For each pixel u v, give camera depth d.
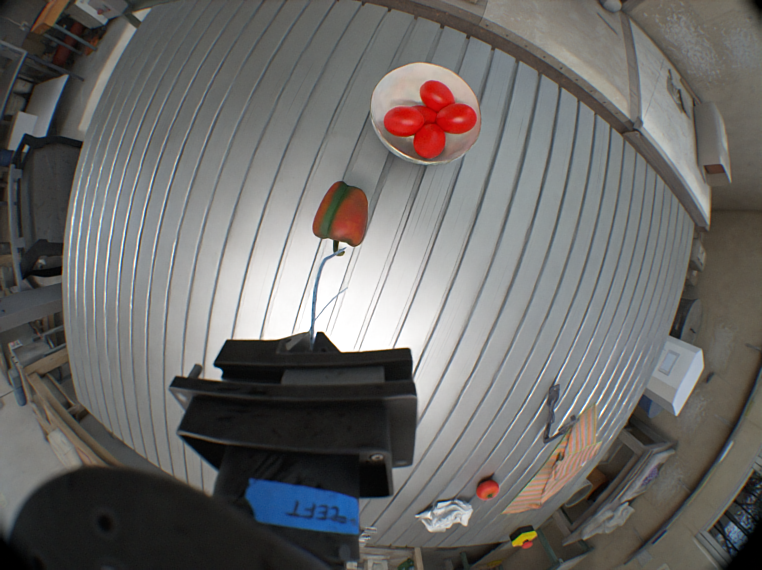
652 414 1.035
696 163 0.506
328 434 0.075
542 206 0.416
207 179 0.395
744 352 0.478
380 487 0.102
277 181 0.412
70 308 0.415
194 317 0.425
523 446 0.485
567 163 0.406
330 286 0.424
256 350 0.107
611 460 1.344
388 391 0.086
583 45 0.456
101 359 0.434
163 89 0.364
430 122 0.350
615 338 0.458
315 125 0.391
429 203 0.411
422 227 0.416
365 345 0.438
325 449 0.070
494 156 0.413
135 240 0.403
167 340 0.430
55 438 0.455
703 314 0.993
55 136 0.520
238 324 0.428
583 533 0.800
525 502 0.523
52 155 0.525
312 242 0.415
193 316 0.425
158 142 0.380
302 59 0.373
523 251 0.430
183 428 0.071
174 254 0.414
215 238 0.409
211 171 0.394
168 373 0.439
